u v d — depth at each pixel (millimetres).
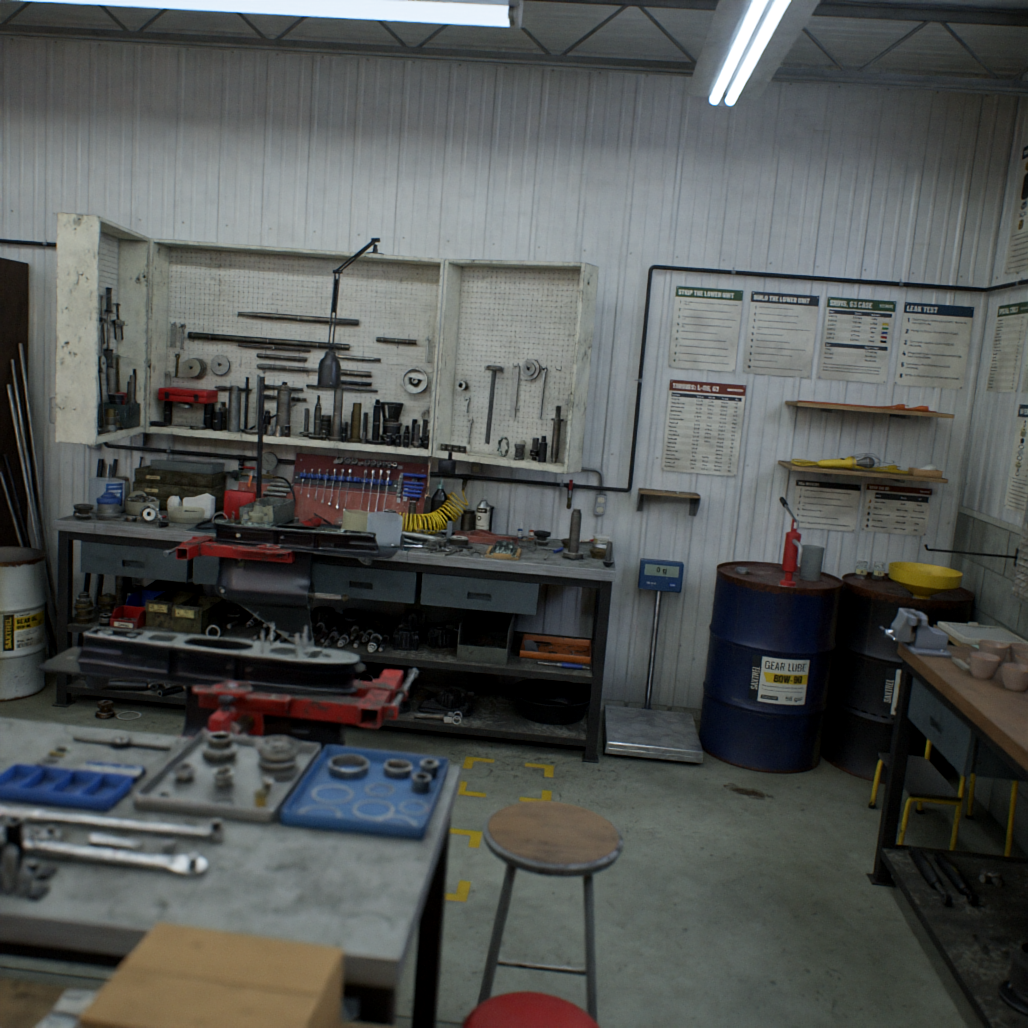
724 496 4961
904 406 4747
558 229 4845
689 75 4011
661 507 4995
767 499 4947
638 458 4971
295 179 4911
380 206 4898
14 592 4592
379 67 4805
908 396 4822
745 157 4726
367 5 3236
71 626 4591
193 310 5006
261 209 4947
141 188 4981
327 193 4909
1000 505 4395
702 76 3785
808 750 4539
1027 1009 2631
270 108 4868
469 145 4823
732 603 4523
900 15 3879
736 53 3386
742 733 4519
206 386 5056
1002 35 4111
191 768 1912
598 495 4961
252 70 4855
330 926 1478
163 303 4958
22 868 1566
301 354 4993
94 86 4923
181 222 4989
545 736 4481
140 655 2411
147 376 4883
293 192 4923
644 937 3101
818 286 4785
